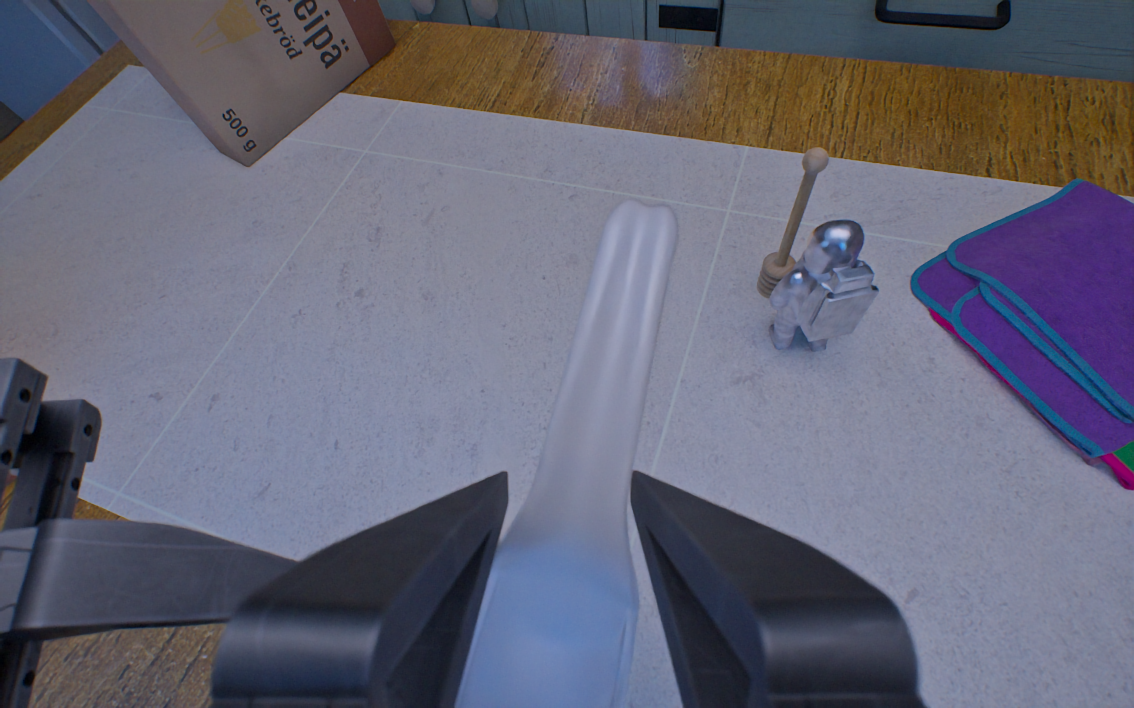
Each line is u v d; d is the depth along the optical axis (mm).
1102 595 250
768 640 65
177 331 397
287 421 349
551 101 472
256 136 470
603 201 407
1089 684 235
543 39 519
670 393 325
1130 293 293
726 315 346
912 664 65
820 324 268
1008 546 264
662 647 262
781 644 65
